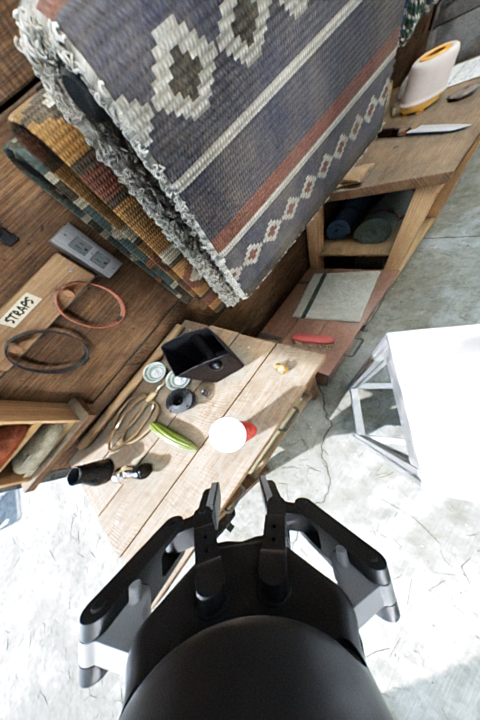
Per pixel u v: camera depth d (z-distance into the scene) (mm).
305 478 1044
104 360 569
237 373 519
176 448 496
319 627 62
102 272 428
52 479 632
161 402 586
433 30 785
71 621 1218
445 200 1189
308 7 208
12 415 398
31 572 1495
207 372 439
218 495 156
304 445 1114
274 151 260
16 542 1692
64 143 205
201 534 102
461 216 1324
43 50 131
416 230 797
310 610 67
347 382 1165
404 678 679
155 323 635
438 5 739
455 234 1287
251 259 332
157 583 94
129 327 576
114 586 82
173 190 203
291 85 234
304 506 122
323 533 102
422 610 723
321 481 1011
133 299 546
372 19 277
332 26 237
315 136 302
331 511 945
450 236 1295
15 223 336
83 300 461
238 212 266
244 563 87
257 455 411
